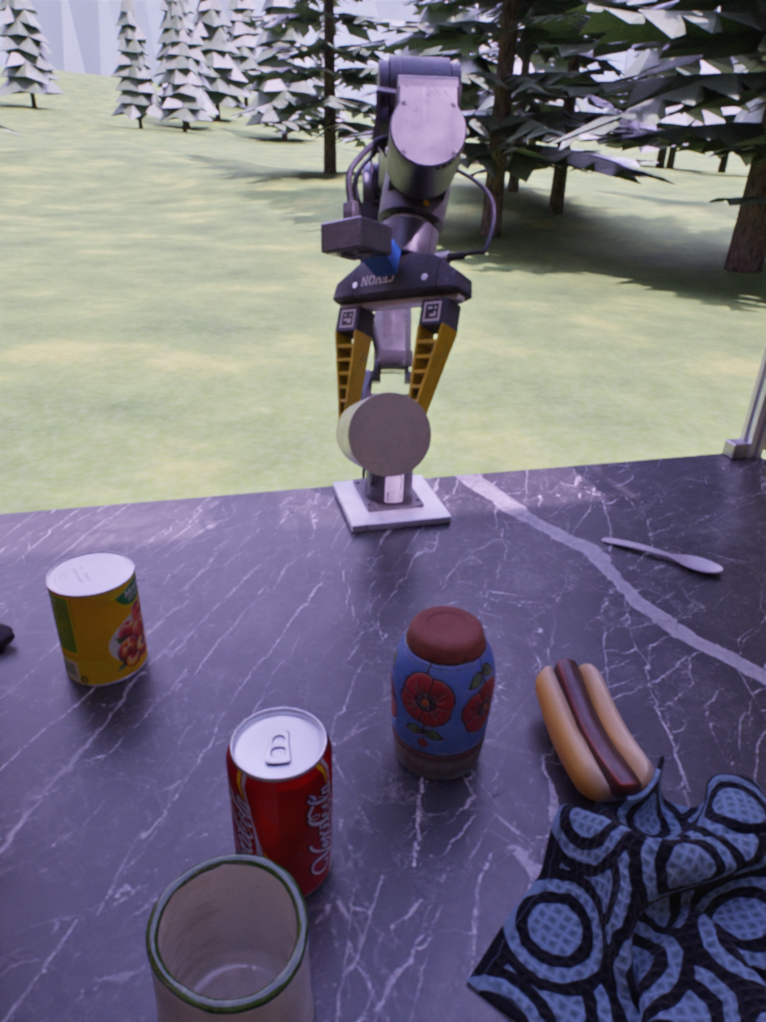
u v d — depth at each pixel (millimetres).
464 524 961
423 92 536
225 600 785
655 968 420
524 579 841
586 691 609
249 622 750
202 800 545
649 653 723
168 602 778
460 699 526
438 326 582
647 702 657
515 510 1003
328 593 803
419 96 536
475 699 532
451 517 978
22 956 437
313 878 469
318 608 776
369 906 473
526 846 517
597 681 614
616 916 432
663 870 438
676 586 837
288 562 860
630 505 1028
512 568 863
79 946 444
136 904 469
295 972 343
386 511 962
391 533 933
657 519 991
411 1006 418
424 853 510
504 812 543
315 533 927
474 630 536
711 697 666
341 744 600
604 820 479
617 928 429
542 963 440
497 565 868
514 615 775
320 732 458
